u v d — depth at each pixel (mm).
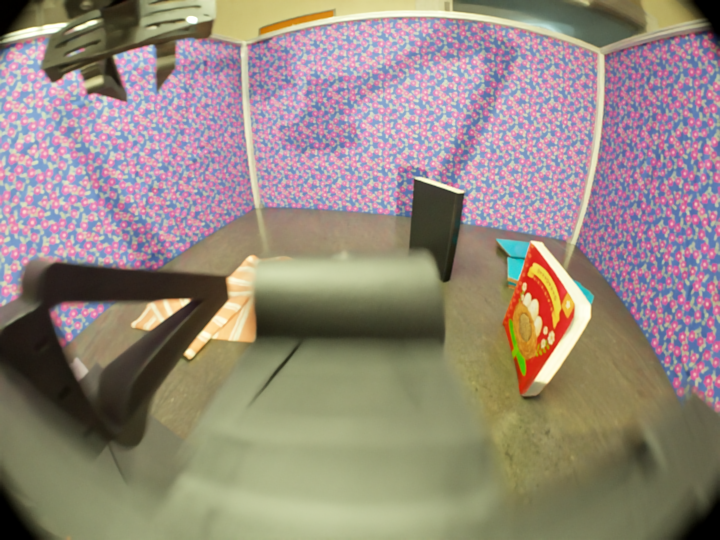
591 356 344
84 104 277
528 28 453
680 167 227
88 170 354
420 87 692
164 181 604
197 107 639
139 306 484
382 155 850
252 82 803
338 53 687
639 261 404
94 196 390
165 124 546
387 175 883
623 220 476
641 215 394
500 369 357
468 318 467
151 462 180
